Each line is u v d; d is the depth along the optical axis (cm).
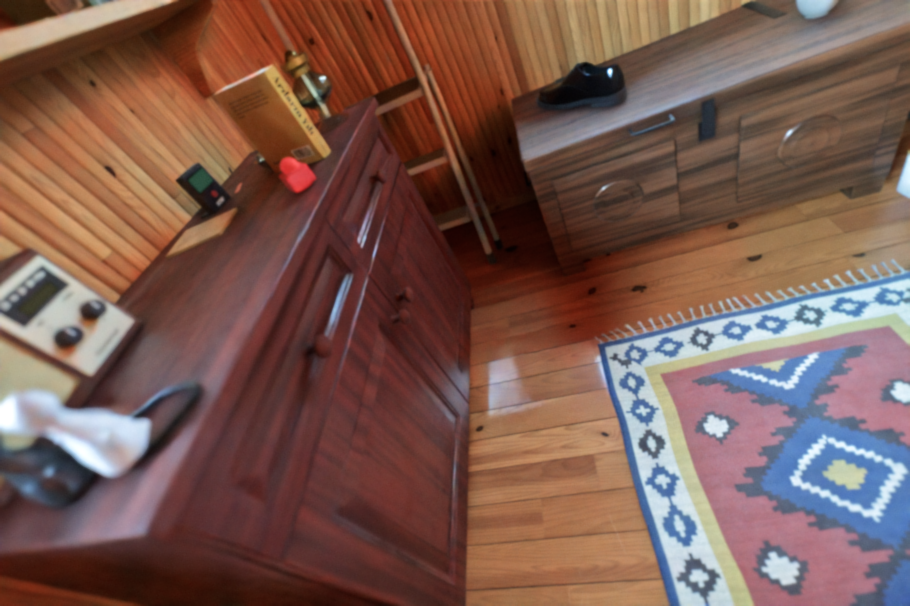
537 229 171.3
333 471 56.9
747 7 125.7
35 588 55.6
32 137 69.3
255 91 77.0
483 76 153.0
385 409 73.8
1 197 63.3
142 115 89.6
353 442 63.8
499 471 106.4
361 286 77.3
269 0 138.5
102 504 37.2
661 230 130.4
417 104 160.6
